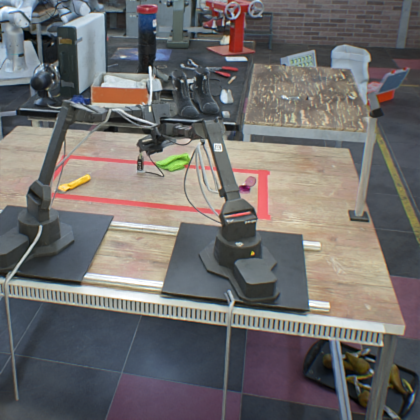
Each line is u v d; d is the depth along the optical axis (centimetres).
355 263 173.7
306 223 195.7
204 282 161.5
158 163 240.9
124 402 236.3
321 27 817.9
